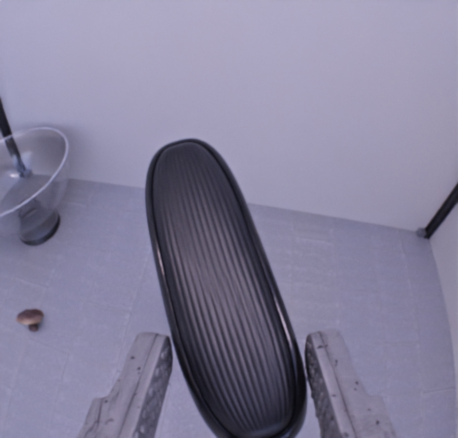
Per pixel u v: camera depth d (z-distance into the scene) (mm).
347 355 80
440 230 573
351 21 326
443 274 533
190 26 368
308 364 91
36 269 485
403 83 380
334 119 459
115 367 396
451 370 404
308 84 420
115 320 447
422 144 456
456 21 267
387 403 376
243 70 418
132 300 475
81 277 489
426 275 549
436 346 441
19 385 338
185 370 85
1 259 484
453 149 444
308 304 497
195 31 374
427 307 498
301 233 598
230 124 498
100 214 586
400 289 525
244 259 99
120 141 551
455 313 459
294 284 522
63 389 355
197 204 108
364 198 581
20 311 424
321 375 75
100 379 379
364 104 426
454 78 342
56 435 300
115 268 510
